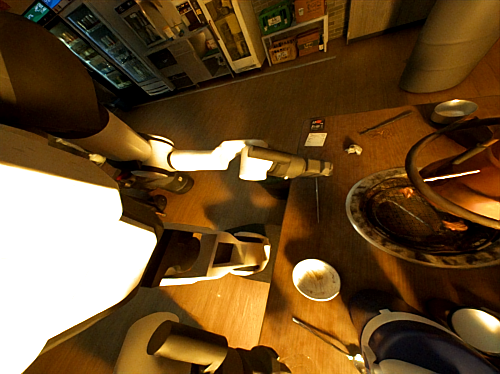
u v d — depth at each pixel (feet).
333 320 1.388
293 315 1.490
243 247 1.947
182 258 1.217
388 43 6.935
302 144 2.528
